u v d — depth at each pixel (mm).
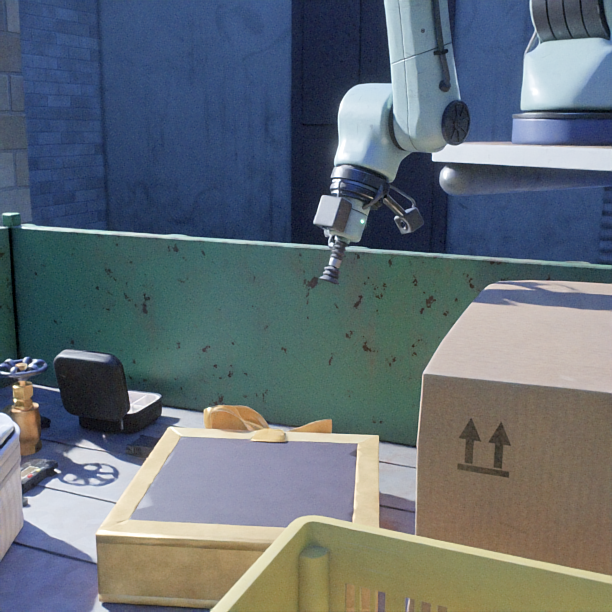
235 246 1178
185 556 735
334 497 814
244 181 5792
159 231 6153
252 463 894
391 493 982
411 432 1121
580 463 567
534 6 1047
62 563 822
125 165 6167
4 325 1344
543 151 1012
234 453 921
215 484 842
